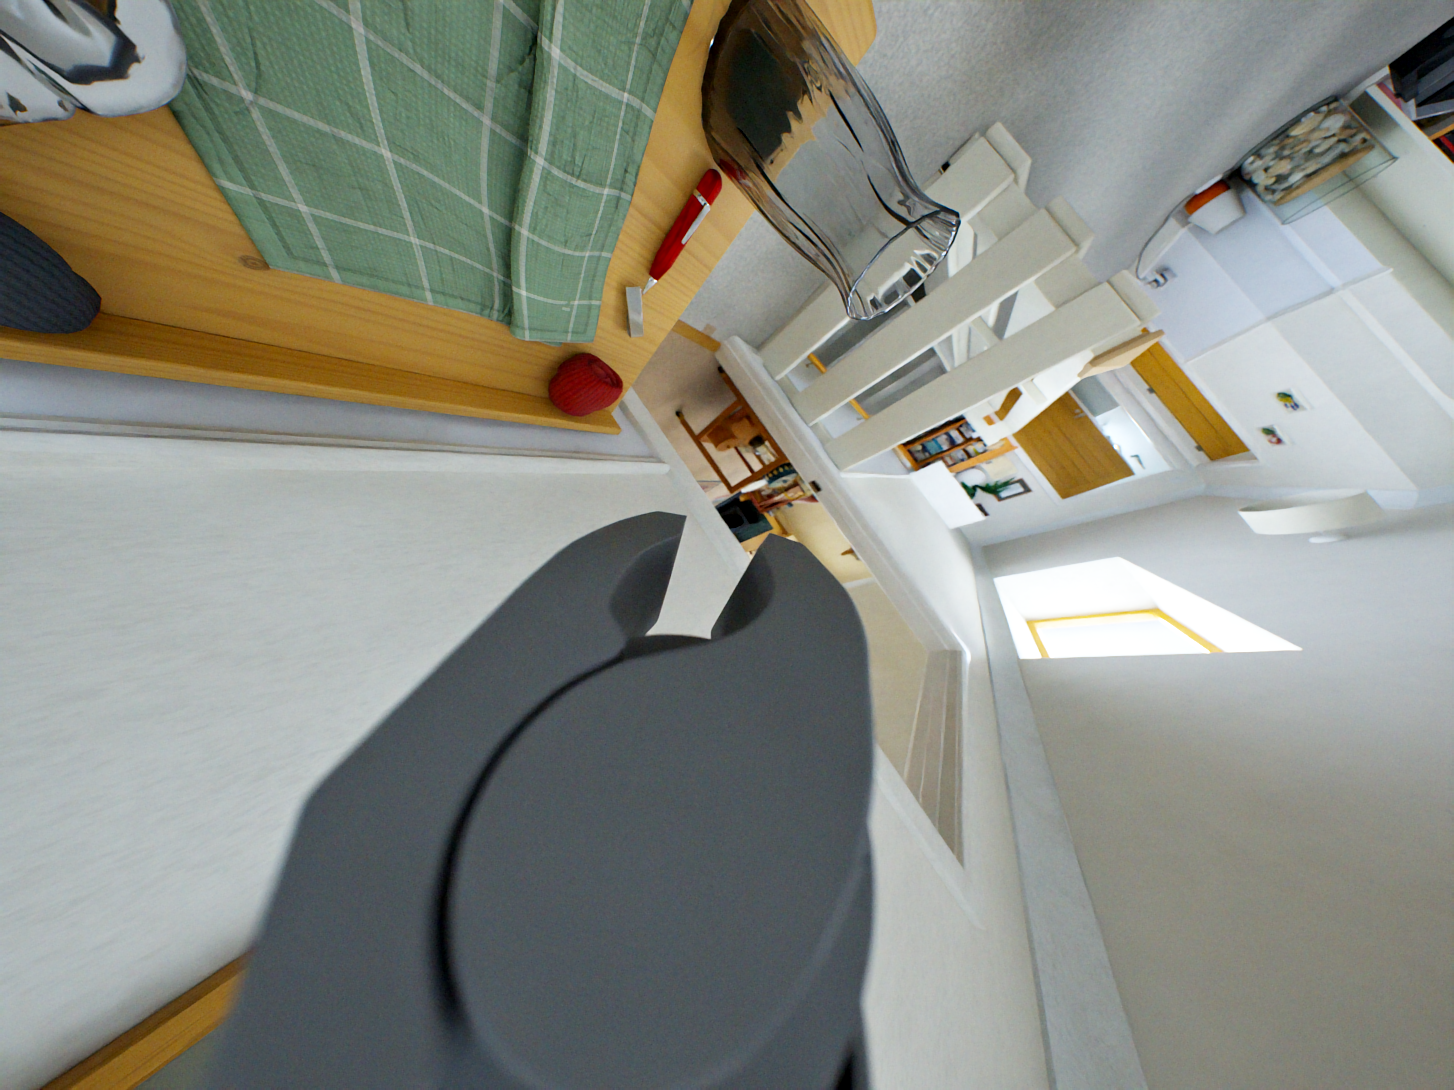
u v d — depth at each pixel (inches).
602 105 6.89
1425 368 52.82
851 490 51.84
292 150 6.31
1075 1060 17.32
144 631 6.59
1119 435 134.41
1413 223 50.31
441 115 6.54
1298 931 19.55
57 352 6.85
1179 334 78.32
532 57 6.27
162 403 8.29
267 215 6.97
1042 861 26.40
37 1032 4.57
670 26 6.44
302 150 6.35
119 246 6.69
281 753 6.91
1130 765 32.29
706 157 8.78
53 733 5.58
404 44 5.68
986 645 59.31
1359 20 36.83
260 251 7.44
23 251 5.53
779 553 3.82
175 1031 4.83
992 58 27.91
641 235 10.09
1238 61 36.35
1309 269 56.35
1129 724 36.60
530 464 13.88
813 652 2.27
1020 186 33.82
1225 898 21.81
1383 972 17.37
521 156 7.50
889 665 70.37
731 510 175.86
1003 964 18.73
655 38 6.48
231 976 5.26
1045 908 23.44
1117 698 40.60
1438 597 38.06
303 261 7.87
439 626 9.69
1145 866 24.76
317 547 8.83
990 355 37.70
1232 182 57.41
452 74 6.14
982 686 44.84
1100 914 23.18
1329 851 22.17
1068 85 32.29
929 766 27.93
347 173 6.82
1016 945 20.45
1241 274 60.16
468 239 8.62
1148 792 29.46
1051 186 44.15
